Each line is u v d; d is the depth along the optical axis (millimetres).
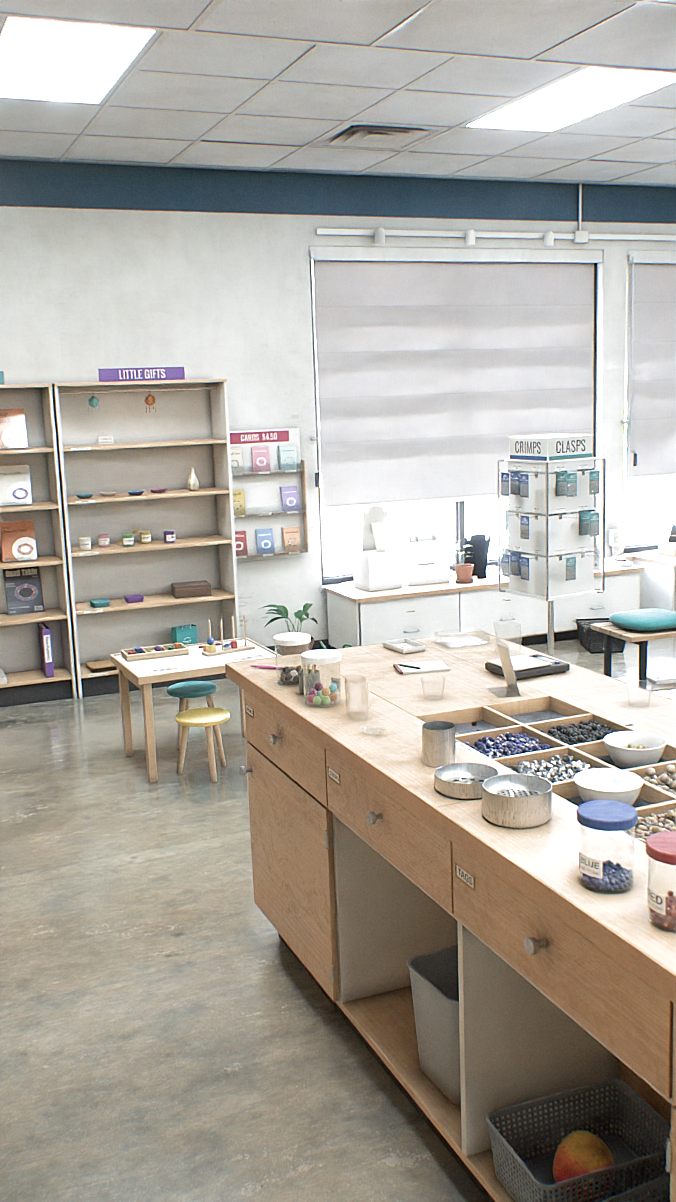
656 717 2800
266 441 7149
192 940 3651
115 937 3692
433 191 7356
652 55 4034
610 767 2453
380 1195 2472
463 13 3493
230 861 4257
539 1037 2431
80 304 6618
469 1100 2385
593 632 7262
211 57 4567
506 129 6041
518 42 3810
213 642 5419
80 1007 3276
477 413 7779
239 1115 2761
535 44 3842
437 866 2350
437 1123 2524
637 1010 1746
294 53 4568
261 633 7369
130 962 3525
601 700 2966
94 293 6639
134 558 6960
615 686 3098
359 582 7325
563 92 5349
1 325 6470
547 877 1914
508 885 2080
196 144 6134
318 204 7074
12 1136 2717
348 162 6746
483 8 3454
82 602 6862
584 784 2350
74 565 6826
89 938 3692
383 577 7245
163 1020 3191
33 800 4988
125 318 6728
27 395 6572
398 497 7645
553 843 2055
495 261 7608
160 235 6733
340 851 2946
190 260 6823
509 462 5596
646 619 5812
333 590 7323
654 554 8337
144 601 6820
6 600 6647
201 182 6777
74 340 6636
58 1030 3162
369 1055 2988
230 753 5540
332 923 2986
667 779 2369
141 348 6791
